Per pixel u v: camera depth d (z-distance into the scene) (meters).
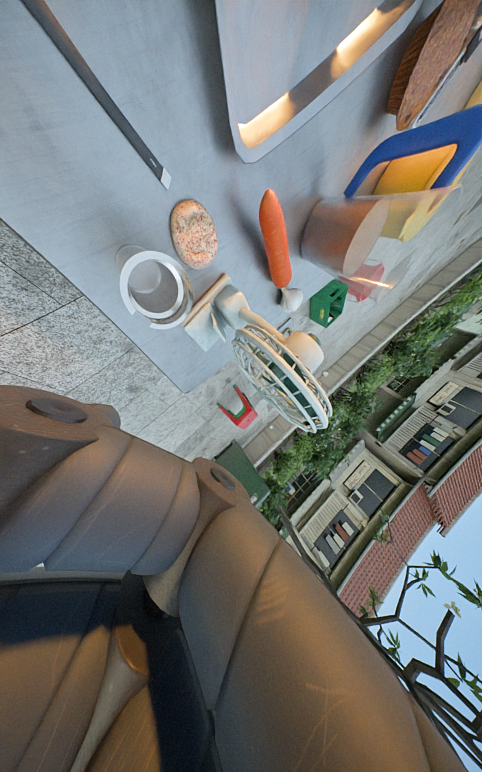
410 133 0.309
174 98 0.213
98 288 0.249
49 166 0.192
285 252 0.331
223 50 0.201
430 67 0.336
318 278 0.540
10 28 0.168
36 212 0.199
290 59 0.257
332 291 1.778
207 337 0.373
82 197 0.207
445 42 0.328
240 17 0.221
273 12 0.234
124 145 0.207
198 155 0.240
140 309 0.228
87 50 0.182
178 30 0.201
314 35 0.264
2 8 0.165
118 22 0.185
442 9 0.320
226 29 0.198
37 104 0.179
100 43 0.183
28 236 0.204
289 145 0.300
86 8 0.177
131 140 0.204
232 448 2.821
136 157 0.214
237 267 0.353
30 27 0.170
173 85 0.210
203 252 0.290
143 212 0.236
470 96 0.512
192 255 0.282
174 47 0.203
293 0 0.241
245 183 0.286
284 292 0.456
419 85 0.343
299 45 0.258
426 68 0.336
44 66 0.176
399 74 0.356
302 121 0.269
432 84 0.347
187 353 0.399
